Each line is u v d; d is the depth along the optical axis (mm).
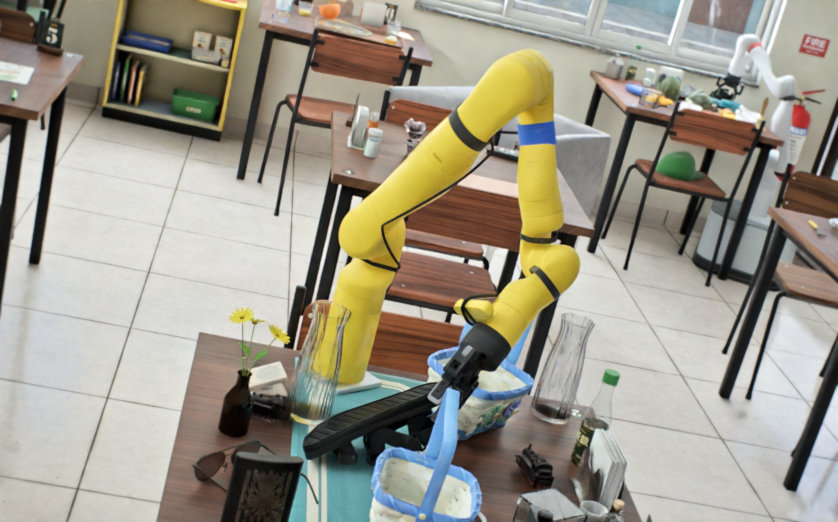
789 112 6256
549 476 2198
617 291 5831
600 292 5758
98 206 5234
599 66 6800
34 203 5090
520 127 2131
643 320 5541
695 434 4525
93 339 4080
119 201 5352
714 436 4549
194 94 6616
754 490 4212
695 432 4542
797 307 6278
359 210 2283
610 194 6193
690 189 6098
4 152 5585
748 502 4117
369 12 6353
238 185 5949
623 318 5502
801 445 4227
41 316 4145
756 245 6368
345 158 3927
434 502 1790
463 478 1965
